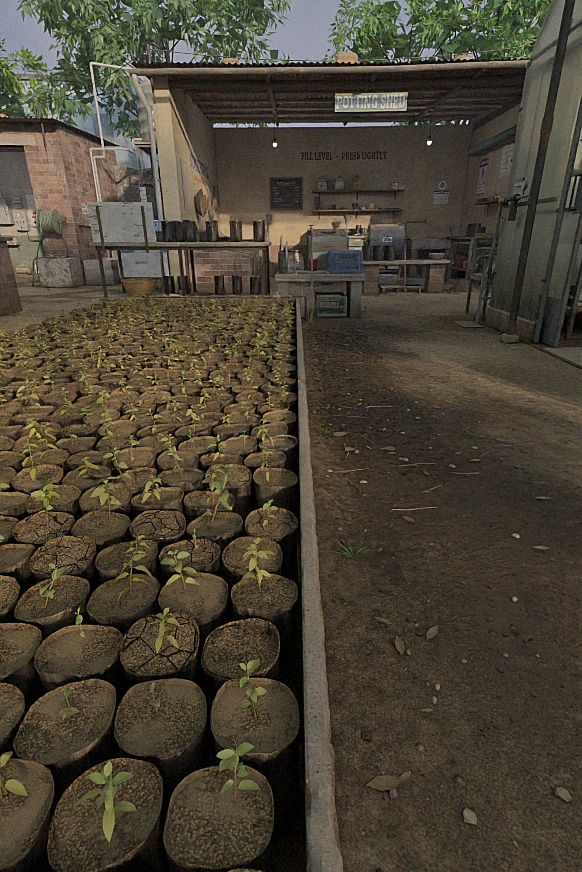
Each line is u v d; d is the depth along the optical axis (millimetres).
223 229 10717
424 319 5191
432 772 832
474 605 1188
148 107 6433
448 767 839
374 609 1179
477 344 4001
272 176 10333
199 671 853
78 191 8654
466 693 969
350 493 1699
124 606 914
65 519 1203
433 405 2585
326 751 624
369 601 1204
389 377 3068
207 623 890
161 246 5019
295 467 1613
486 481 1787
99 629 878
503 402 2623
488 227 9151
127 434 1659
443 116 9863
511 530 1487
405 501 1649
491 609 1176
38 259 8244
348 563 1339
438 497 1678
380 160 10221
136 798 611
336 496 1680
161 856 604
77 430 1741
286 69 5958
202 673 930
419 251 10877
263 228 5026
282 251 5261
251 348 2947
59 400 2058
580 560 1360
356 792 794
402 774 818
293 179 10325
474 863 717
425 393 2783
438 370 3243
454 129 10020
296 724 704
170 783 678
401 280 9524
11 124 7931
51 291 7914
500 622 1140
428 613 1166
